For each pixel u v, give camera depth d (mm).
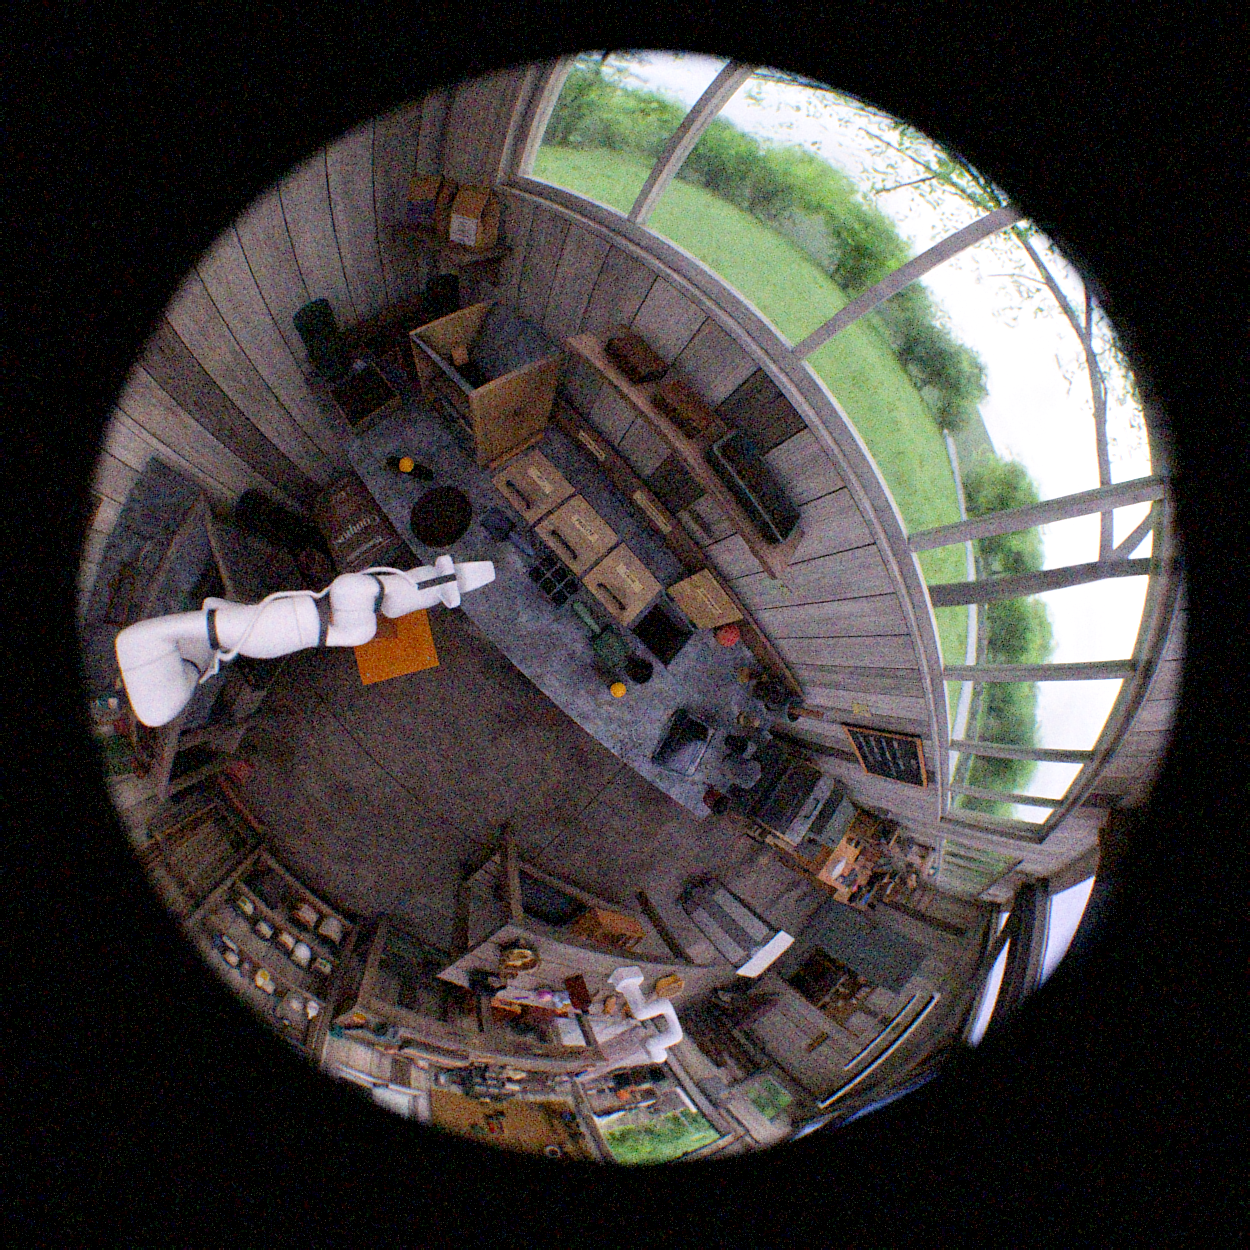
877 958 1338
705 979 1794
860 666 754
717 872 1943
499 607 775
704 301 358
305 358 427
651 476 848
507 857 1105
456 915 853
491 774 1438
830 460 452
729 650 1053
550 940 691
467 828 1329
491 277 485
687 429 491
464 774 1379
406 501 685
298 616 224
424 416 707
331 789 1016
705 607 914
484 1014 620
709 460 507
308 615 237
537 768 1543
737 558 854
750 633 1016
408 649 1330
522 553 810
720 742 1009
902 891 1873
